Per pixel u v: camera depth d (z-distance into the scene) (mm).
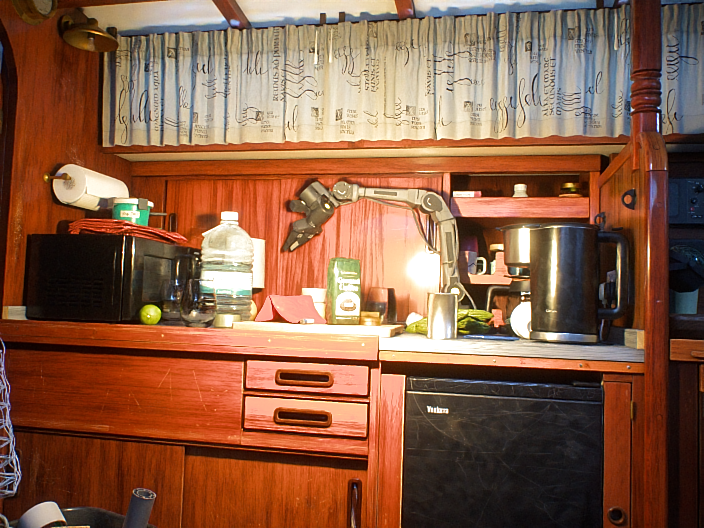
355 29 1928
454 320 1533
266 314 1689
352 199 1959
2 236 1739
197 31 2000
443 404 1461
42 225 1871
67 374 1668
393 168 2119
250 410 1551
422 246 2104
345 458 1531
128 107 2087
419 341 1476
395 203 2133
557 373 1682
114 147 2140
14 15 1742
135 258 1735
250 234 2246
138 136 2056
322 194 1952
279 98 1973
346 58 1913
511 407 1431
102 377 1647
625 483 1375
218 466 1594
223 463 1592
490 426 1437
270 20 2022
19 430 1698
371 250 2138
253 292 2228
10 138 1757
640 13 1500
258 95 1987
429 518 1449
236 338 1555
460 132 1860
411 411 1475
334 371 1516
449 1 1867
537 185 2331
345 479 1527
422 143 1928
